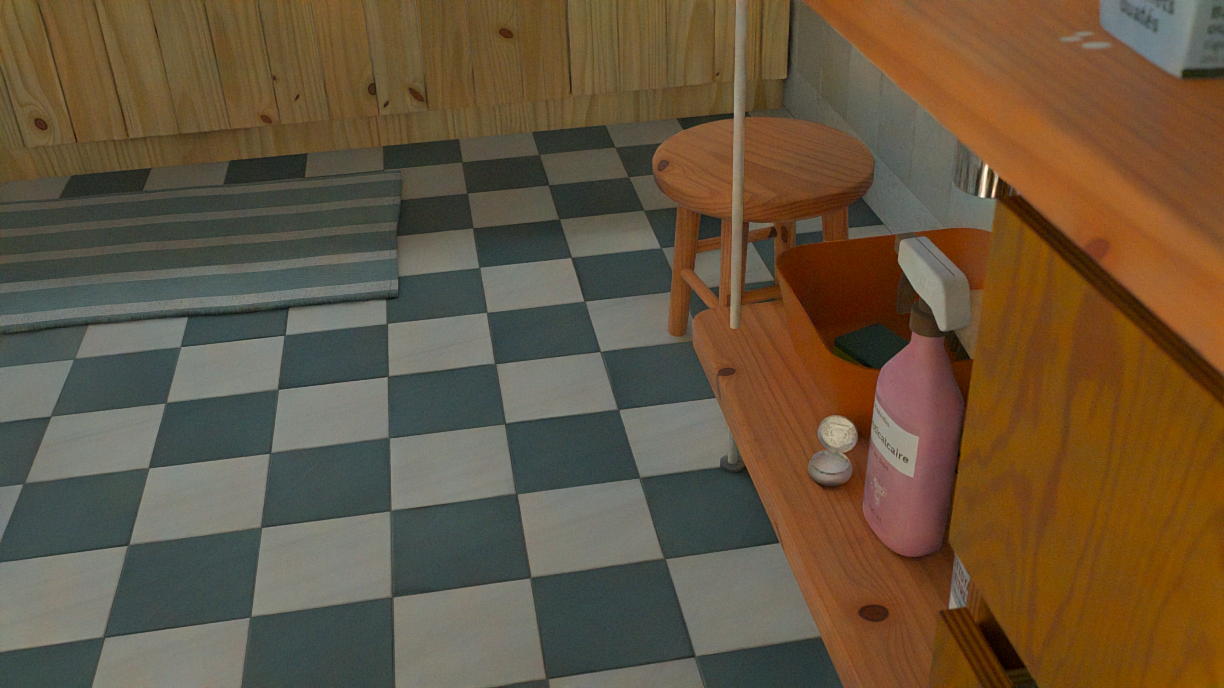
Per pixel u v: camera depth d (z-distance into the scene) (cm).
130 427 162.8
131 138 236.9
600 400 164.5
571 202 219.8
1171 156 43.9
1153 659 48.9
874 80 202.1
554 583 133.8
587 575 134.8
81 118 230.4
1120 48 54.4
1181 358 45.2
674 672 122.0
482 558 137.8
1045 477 56.3
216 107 233.7
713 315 143.1
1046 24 57.7
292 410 165.0
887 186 204.2
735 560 136.0
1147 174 42.6
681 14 239.8
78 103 228.9
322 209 219.0
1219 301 37.6
